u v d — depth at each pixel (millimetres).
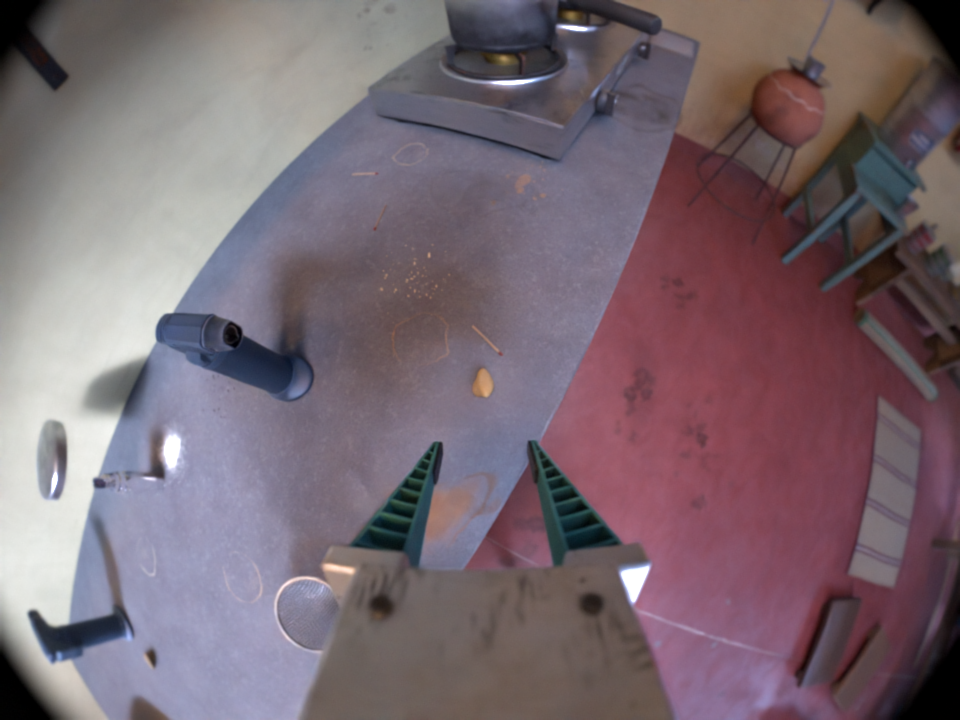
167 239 329
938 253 545
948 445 688
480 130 382
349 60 421
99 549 267
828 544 759
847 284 1101
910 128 365
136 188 253
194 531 278
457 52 397
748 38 705
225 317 364
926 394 793
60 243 185
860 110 575
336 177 423
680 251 1228
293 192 425
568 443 1038
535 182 383
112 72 144
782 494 874
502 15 272
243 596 252
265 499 287
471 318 330
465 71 363
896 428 828
